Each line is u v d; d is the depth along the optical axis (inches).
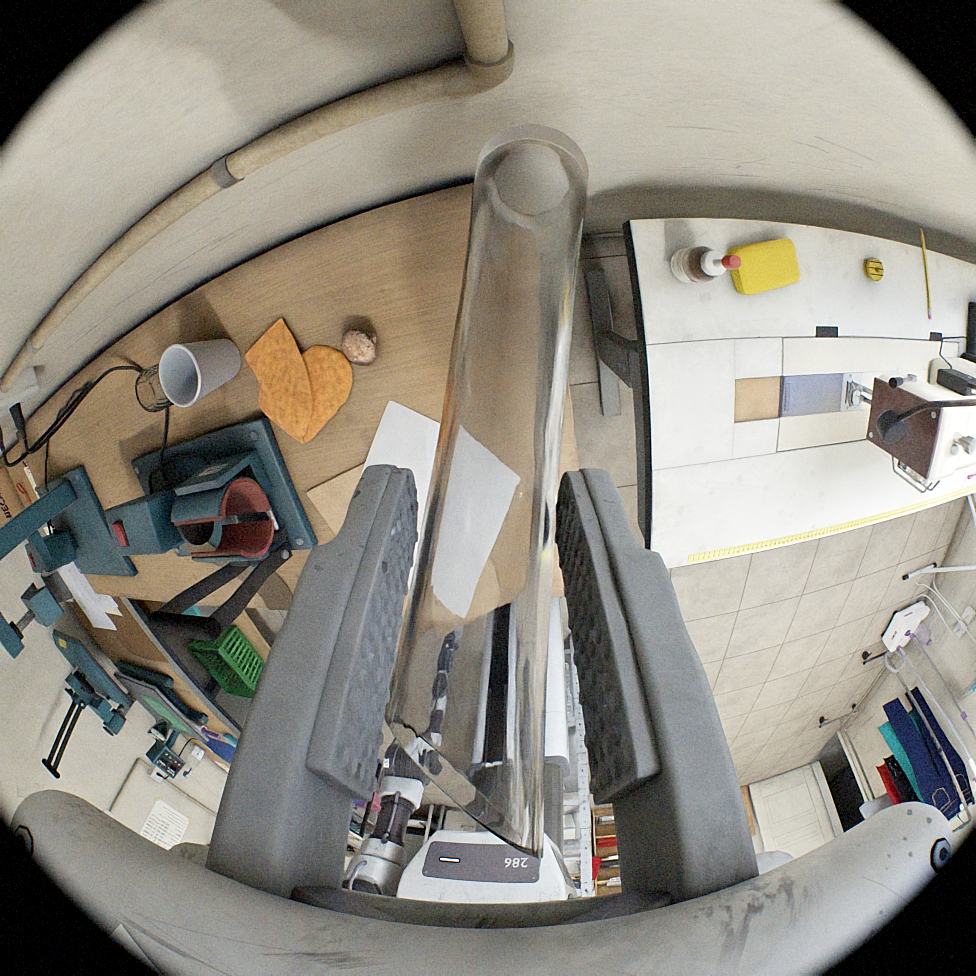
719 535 23.74
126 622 40.07
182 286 15.92
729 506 22.70
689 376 19.38
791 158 10.36
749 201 20.42
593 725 2.12
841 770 122.04
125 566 27.36
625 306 44.40
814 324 16.85
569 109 8.34
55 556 23.74
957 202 7.09
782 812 95.17
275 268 16.16
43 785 23.04
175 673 44.14
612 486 3.24
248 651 69.10
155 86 2.63
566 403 18.41
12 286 4.73
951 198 7.08
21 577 34.31
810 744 98.30
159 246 9.53
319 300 16.90
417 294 16.60
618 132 10.21
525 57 5.39
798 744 97.11
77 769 32.15
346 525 2.79
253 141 6.10
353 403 19.25
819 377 18.19
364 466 20.67
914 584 60.55
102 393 19.95
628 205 23.88
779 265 14.90
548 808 24.13
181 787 54.65
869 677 78.29
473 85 5.50
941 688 49.06
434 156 11.04
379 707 2.26
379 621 2.39
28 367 11.39
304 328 17.58
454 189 14.25
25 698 27.84
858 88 3.52
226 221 10.58
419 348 17.76
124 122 2.97
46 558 19.88
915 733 45.97
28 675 30.27
